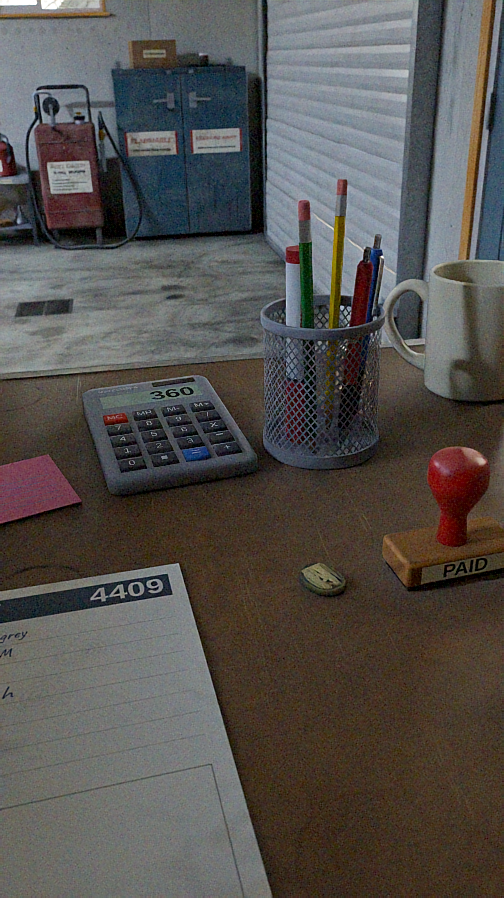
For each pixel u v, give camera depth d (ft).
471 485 1.259
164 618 1.270
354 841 0.912
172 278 15.517
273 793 0.973
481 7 7.650
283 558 1.425
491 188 7.826
